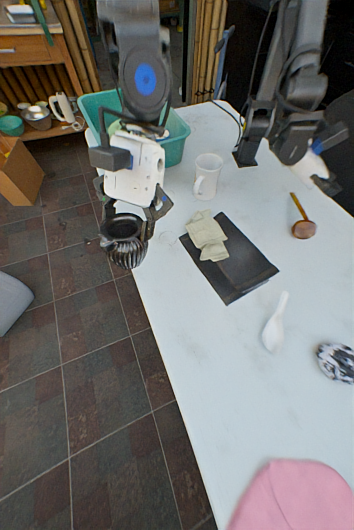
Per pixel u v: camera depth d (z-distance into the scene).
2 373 1.087
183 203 0.684
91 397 1.033
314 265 0.570
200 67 2.166
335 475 0.367
